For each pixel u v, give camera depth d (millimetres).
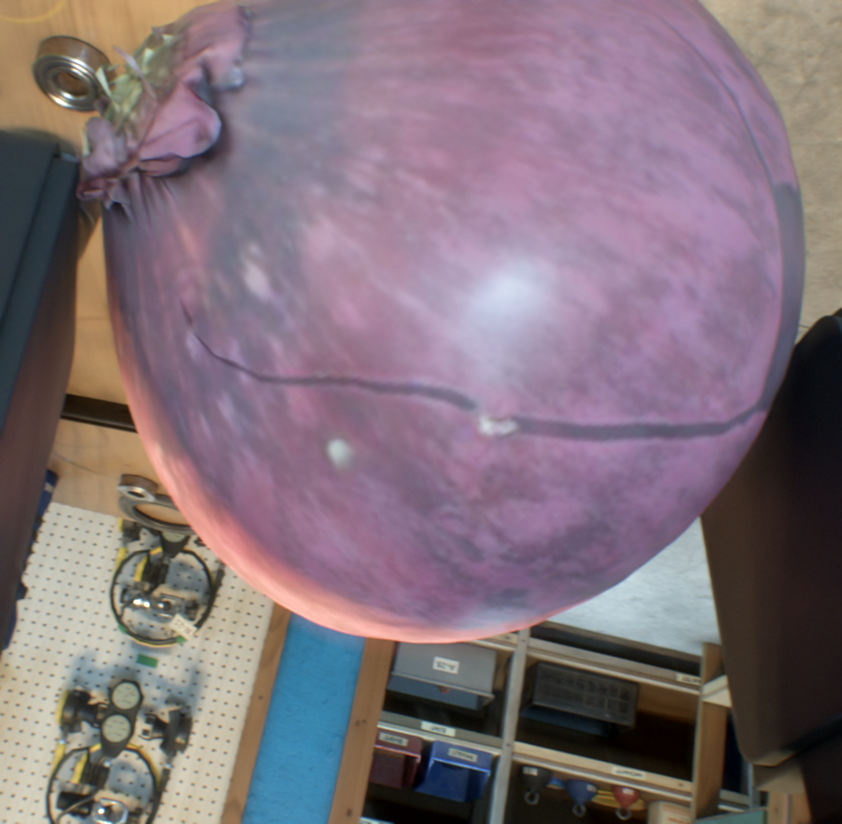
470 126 82
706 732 3794
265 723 2324
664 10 92
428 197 82
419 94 84
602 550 95
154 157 88
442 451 85
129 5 435
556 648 4045
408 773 4049
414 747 3866
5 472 81
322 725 2334
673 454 91
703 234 85
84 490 1000
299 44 88
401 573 93
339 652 2402
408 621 99
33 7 448
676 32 91
